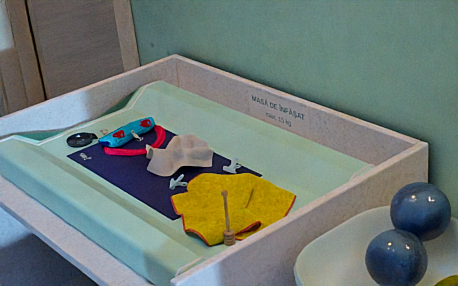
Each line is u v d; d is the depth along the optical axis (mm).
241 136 1753
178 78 2140
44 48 3235
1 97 3274
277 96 1839
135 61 2327
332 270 1343
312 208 1383
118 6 2291
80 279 2098
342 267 1353
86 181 1635
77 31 3303
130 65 2358
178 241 1390
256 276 1337
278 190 1557
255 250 1317
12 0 3131
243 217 1451
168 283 1336
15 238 1963
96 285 2067
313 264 1328
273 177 1636
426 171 1576
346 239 1377
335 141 1738
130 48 2322
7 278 1981
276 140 1692
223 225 1440
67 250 1516
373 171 1475
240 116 1816
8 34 3174
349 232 1381
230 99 1988
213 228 1433
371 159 1671
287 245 1366
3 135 1864
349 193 1437
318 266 1335
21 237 1973
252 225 1444
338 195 1418
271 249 1342
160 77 2109
